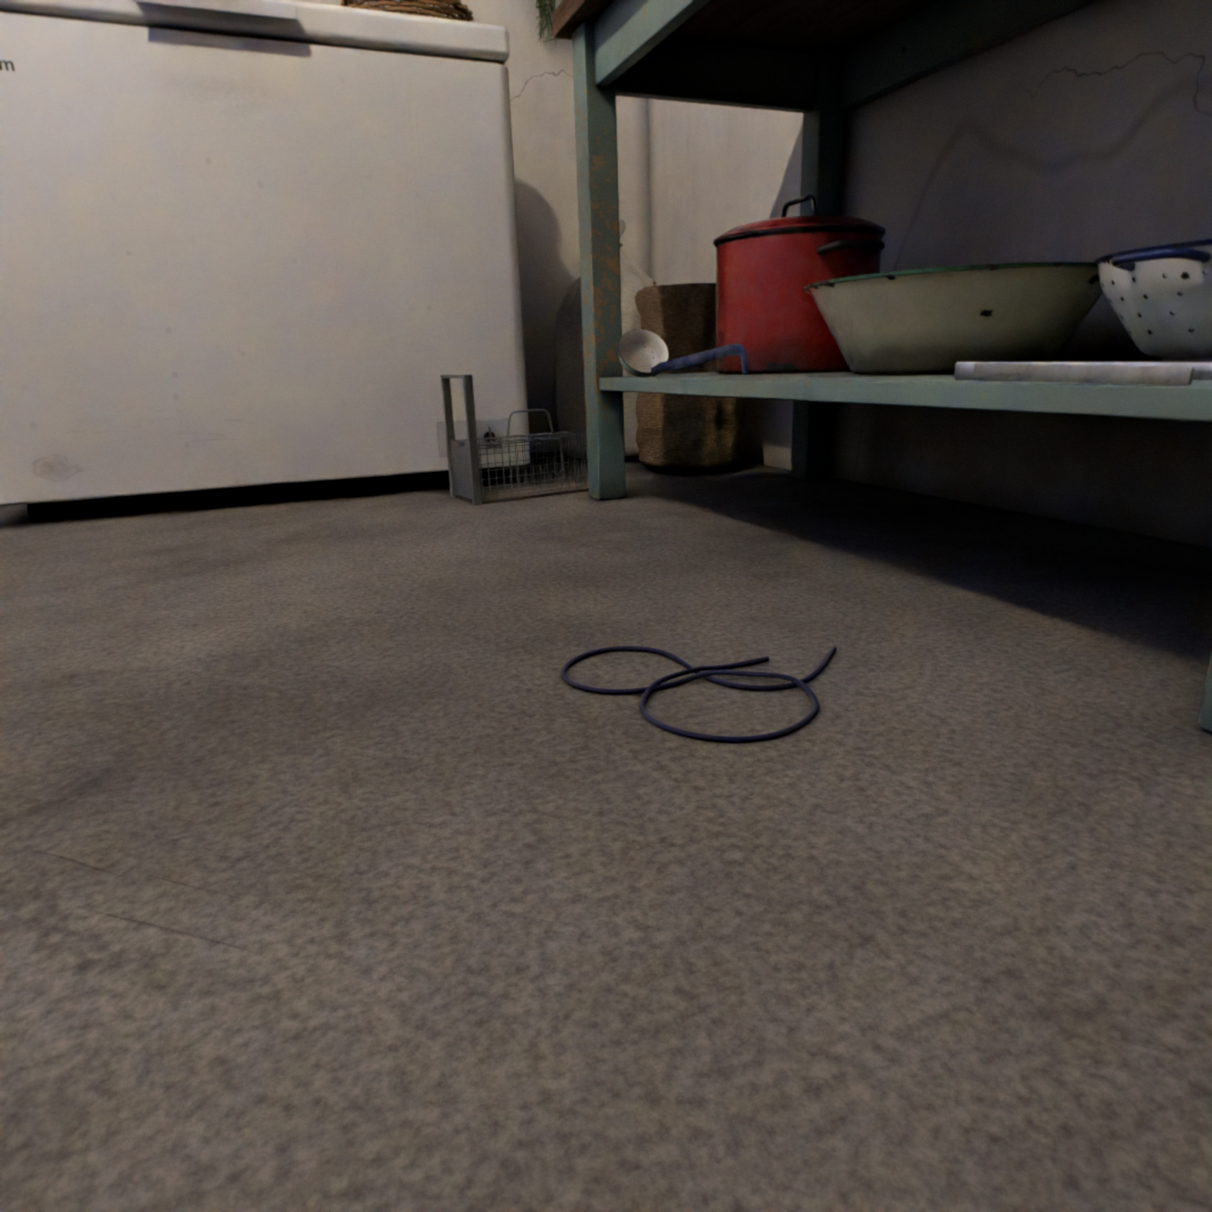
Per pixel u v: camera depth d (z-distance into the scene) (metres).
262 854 0.430
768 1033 0.307
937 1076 0.286
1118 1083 0.281
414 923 0.373
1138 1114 0.270
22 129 1.275
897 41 1.328
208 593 0.949
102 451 1.426
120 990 0.338
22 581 1.034
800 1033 0.306
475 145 1.527
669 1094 0.283
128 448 1.440
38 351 1.355
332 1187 0.254
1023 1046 0.297
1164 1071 0.285
